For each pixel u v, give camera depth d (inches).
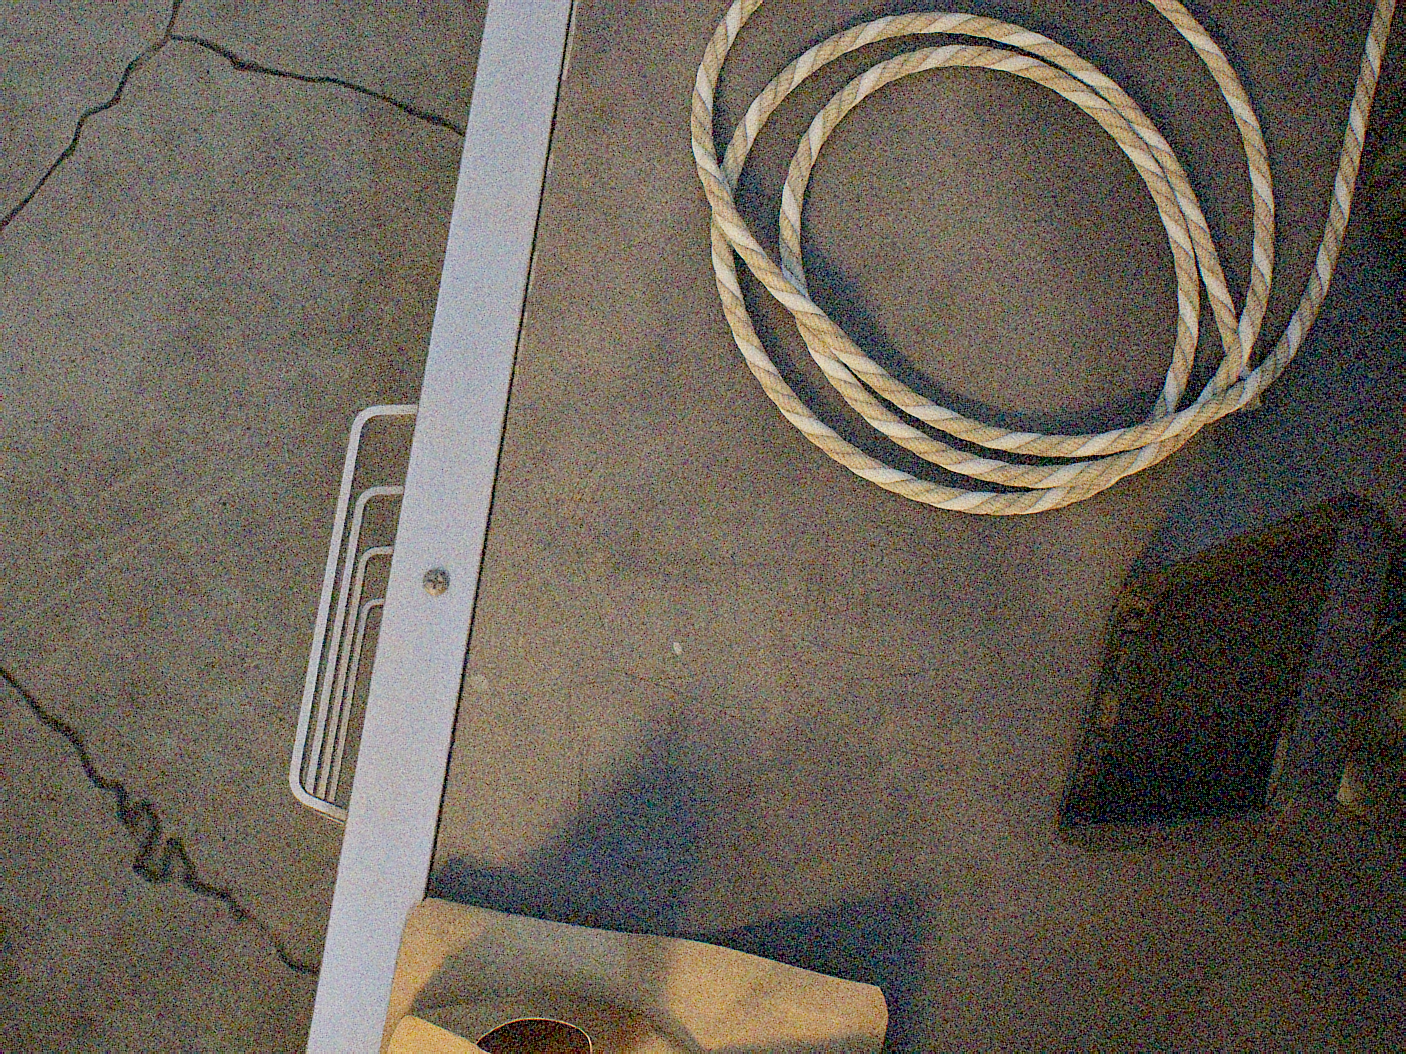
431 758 21.54
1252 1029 20.85
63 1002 54.49
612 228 23.10
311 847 55.68
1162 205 23.05
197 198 60.47
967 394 22.65
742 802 21.47
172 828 55.76
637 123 23.43
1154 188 23.11
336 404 58.92
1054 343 22.82
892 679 21.82
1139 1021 20.88
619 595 22.03
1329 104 23.63
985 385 22.68
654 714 21.70
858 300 22.92
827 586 22.08
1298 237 23.19
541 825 21.39
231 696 56.73
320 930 55.10
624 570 22.10
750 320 22.66
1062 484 22.06
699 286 22.94
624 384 22.64
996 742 21.65
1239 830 16.48
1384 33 23.63
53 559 57.66
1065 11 23.88
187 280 59.82
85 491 58.17
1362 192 23.34
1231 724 18.34
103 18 61.93
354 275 59.92
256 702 56.70
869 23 23.58
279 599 57.45
